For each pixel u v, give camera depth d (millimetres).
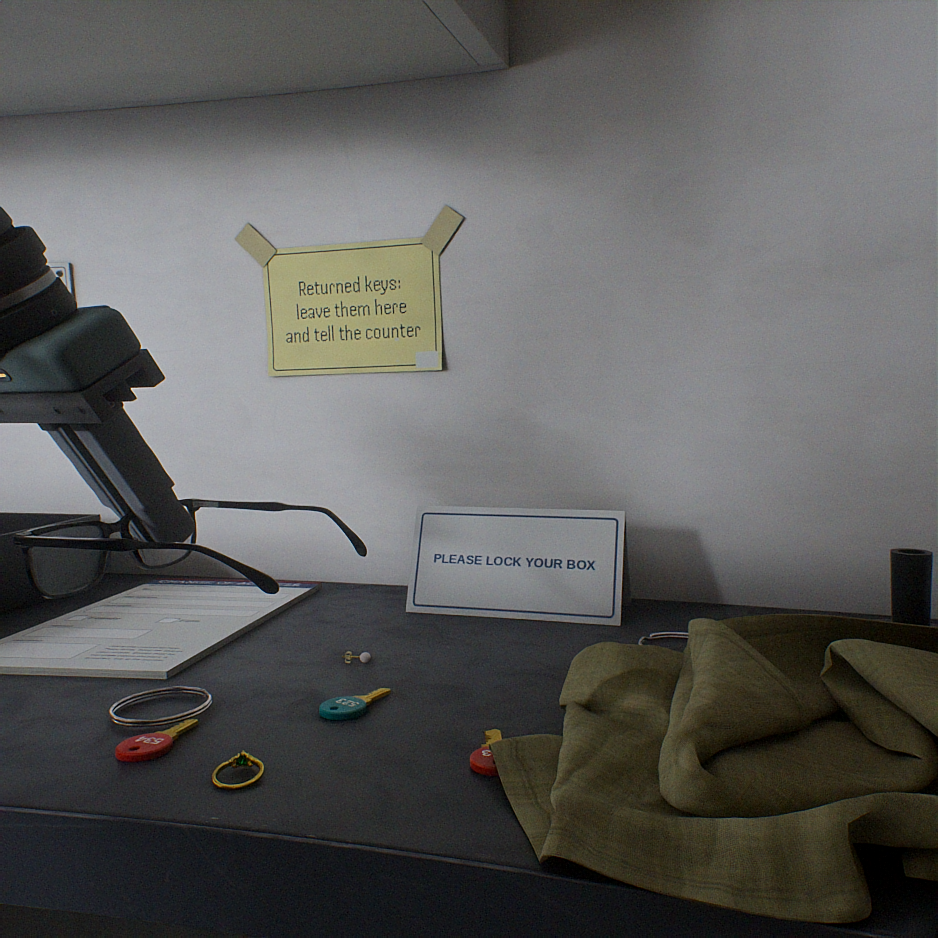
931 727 354
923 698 360
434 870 320
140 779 390
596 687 422
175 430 776
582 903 306
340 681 502
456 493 708
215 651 564
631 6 636
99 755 416
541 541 630
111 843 358
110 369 480
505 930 315
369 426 724
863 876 308
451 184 684
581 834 310
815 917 283
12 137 789
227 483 767
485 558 638
